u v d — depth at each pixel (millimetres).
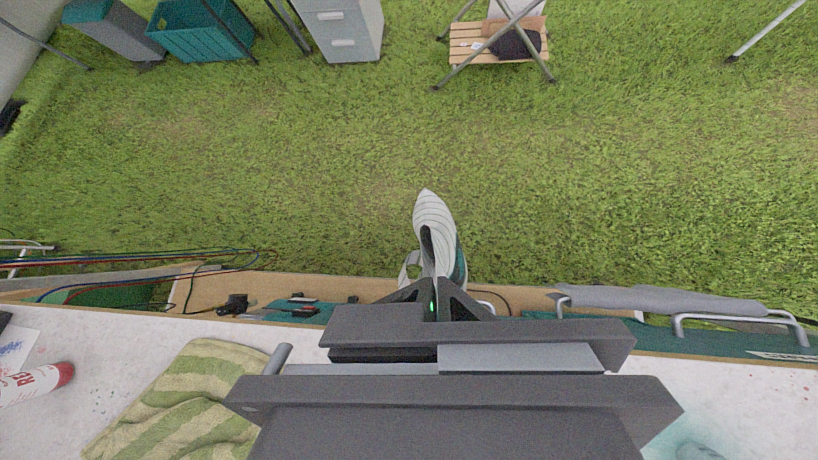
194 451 225
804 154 983
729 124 1052
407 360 81
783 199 931
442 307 111
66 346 301
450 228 388
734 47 1156
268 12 1550
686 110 1083
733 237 926
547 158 1092
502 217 1036
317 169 1195
